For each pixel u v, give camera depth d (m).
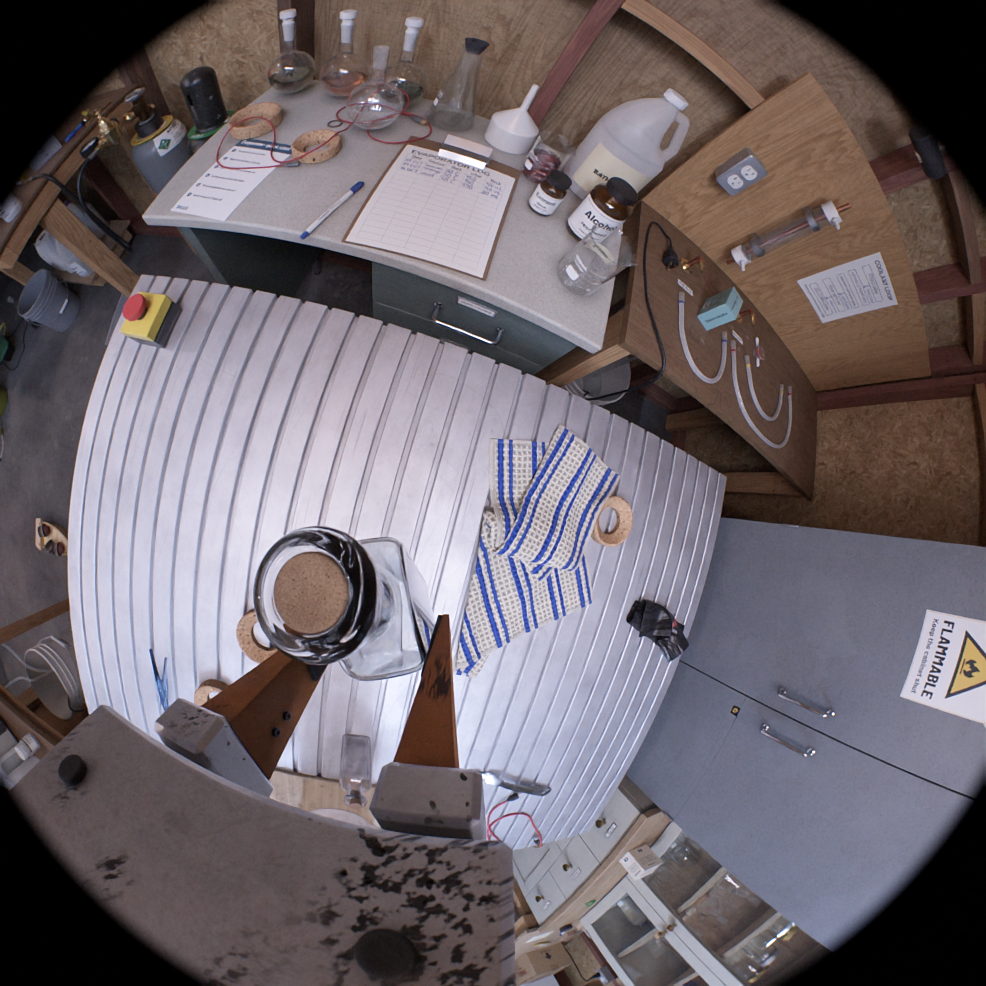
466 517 0.471
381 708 0.442
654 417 1.625
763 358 0.682
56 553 0.581
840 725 0.320
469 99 0.400
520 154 0.434
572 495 0.514
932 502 0.425
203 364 0.332
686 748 0.648
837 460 0.818
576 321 0.480
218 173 0.256
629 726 0.628
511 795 0.520
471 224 0.411
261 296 0.352
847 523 0.742
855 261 0.333
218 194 0.267
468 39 0.190
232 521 0.371
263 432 0.373
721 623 0.726
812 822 0.243
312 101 0.283
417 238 0.386
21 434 0.487
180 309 0.301
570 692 0.550
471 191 0.406
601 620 0.563
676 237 0.560
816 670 0.432
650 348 0.522
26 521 0.526
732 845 0.362
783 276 0.522
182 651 0.327
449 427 0.462
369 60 0.273
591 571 0.547
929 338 0.345
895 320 0.367
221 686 0.338
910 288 0.259
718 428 1.455
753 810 0.383
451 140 0.369
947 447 0.374
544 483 0.500
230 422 0.354
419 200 0.381
